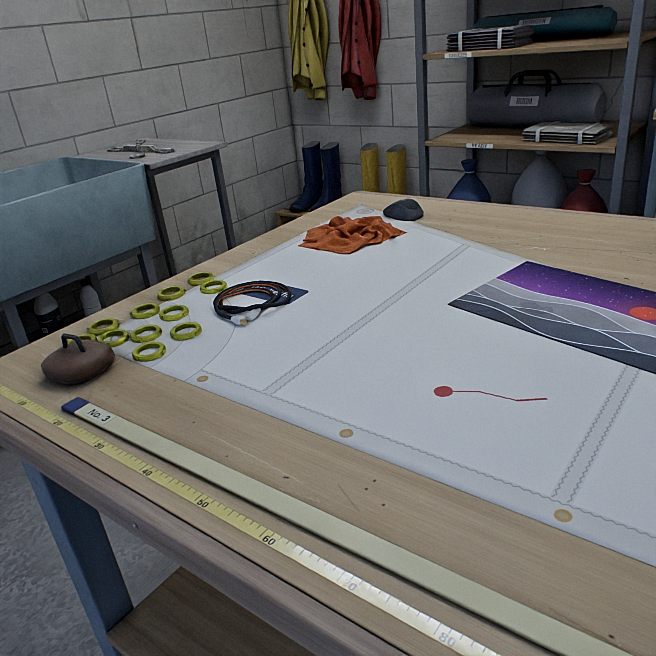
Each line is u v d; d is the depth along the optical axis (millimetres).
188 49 3091
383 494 650
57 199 2039
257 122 3580
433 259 1232
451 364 868
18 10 2416
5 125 2466
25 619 1508
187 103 3155
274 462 715
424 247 1298
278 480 686
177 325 1057
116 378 931
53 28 2538
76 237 2130
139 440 771
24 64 2476
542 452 683
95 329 1077
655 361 817
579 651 468
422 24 2499
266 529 621
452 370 854
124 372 945
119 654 1248
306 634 531
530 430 719
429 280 1140
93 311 2570
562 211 1419
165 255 3116
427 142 2704
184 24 3042
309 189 3715
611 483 629
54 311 2454
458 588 529
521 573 543
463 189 2798
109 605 1199
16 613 1527
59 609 1525
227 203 2687
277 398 835
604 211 2523
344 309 1066
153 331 1065
